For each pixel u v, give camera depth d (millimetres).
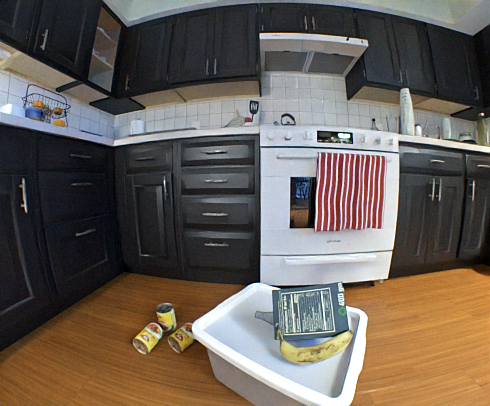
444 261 953
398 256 953
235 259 1014
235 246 1006
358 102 1448
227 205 986
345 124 1479
